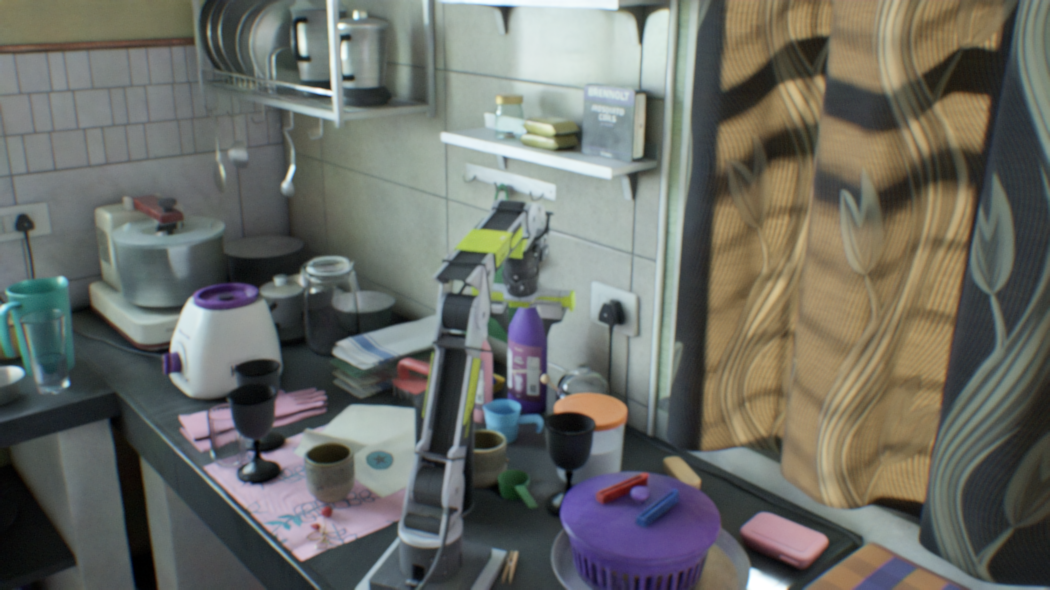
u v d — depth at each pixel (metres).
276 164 2.829
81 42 2.394
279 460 1.758
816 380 1.400
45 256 2.462
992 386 1.188
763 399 1.559
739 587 1.394
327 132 2.609
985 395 1.199
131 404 1.982
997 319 1.167
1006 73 1.115
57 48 2.359
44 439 2.135
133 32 2.478
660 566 1.324
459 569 1.393
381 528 1.547
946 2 1.184
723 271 1.478
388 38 2.287
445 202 2.239
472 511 1.597
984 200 1.160
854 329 1.326
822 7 1.347
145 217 2.410
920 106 1.223
